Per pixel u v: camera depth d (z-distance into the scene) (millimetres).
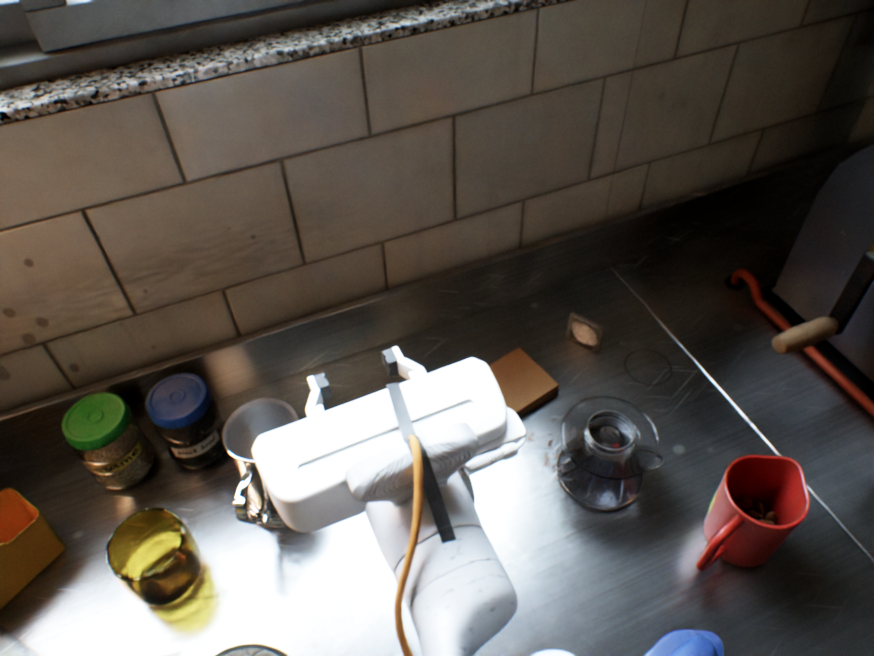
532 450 843
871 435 845
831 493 793
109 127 630
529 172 878
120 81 616
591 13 756
